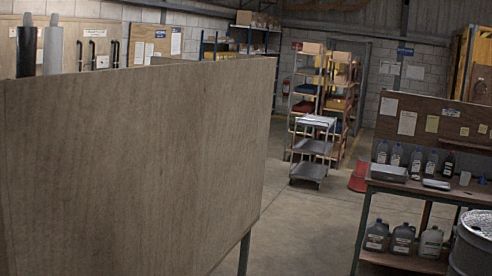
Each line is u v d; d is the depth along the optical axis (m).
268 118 2.379
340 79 6.528
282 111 11.064
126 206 1.167
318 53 6.668
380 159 3.755
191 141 1.501
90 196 1.006
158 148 1.289
